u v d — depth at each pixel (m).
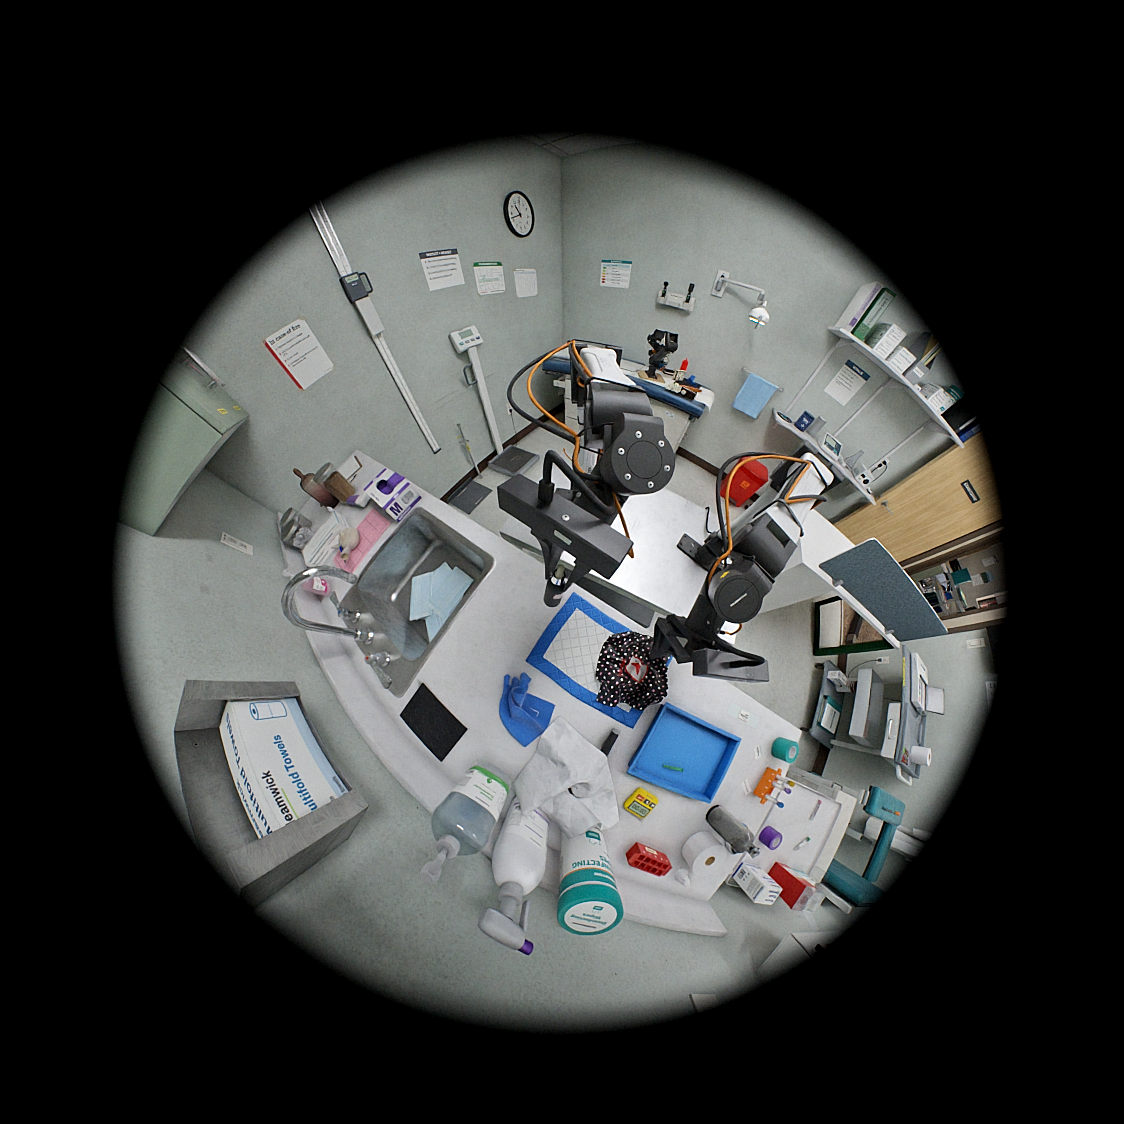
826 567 0.625
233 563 0.237
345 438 0.743
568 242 0.602
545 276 0.820
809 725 0.964
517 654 0.454
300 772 0.109
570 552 0.166
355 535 0.546
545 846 0.227
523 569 0.525
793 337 0.508
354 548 0.563
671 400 1.107
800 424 0.833
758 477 1.320
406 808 0.227
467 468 1.736
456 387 1.122
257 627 0.233
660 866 0.231
